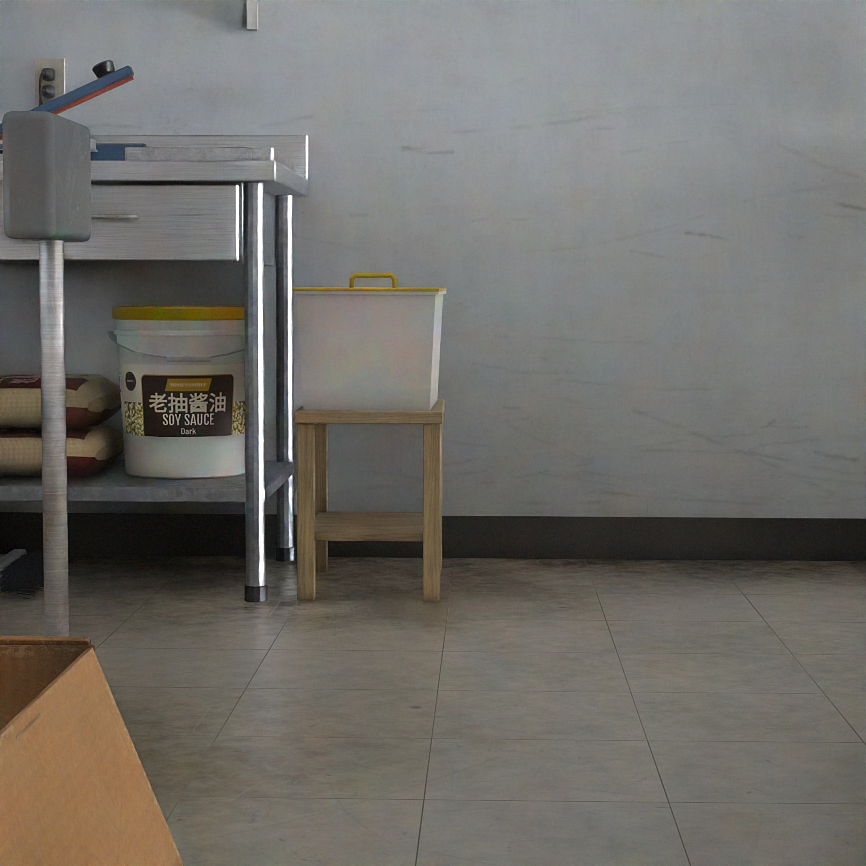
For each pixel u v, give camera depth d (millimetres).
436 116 4158
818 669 3025
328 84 4159
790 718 2683
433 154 4165
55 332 2301
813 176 4144
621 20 4127
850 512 4206
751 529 4212
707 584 3879
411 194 4174
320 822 2158
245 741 2538
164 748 2497
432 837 2101
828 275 4162
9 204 2193
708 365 4187
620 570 4065
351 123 4165
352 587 3826
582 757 2459
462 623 3426
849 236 4153
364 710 2726
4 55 4175
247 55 4159
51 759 886
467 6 4135
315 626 3391
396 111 4159
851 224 4150
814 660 3097
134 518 4253
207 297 4208
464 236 4179
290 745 2517
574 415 4206
